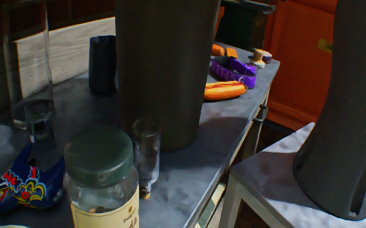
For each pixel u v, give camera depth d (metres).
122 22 0.364
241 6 1.274
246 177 0.544
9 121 0.453
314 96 2.296
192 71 0.401
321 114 0.533
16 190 0.286
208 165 0.443
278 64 1.048
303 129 0.760
